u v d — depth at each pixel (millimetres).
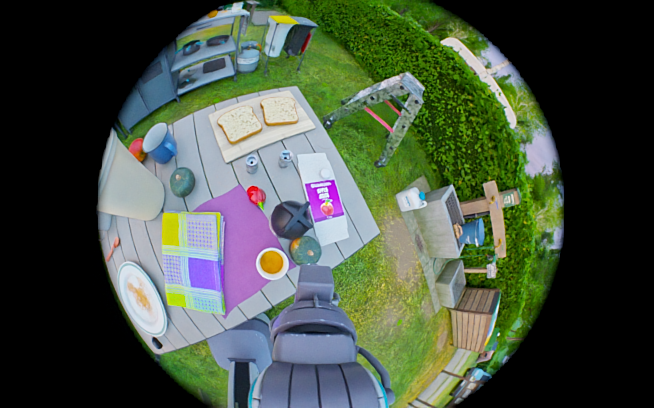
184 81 661
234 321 271
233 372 388
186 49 374
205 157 310
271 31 744
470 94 939
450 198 1354
